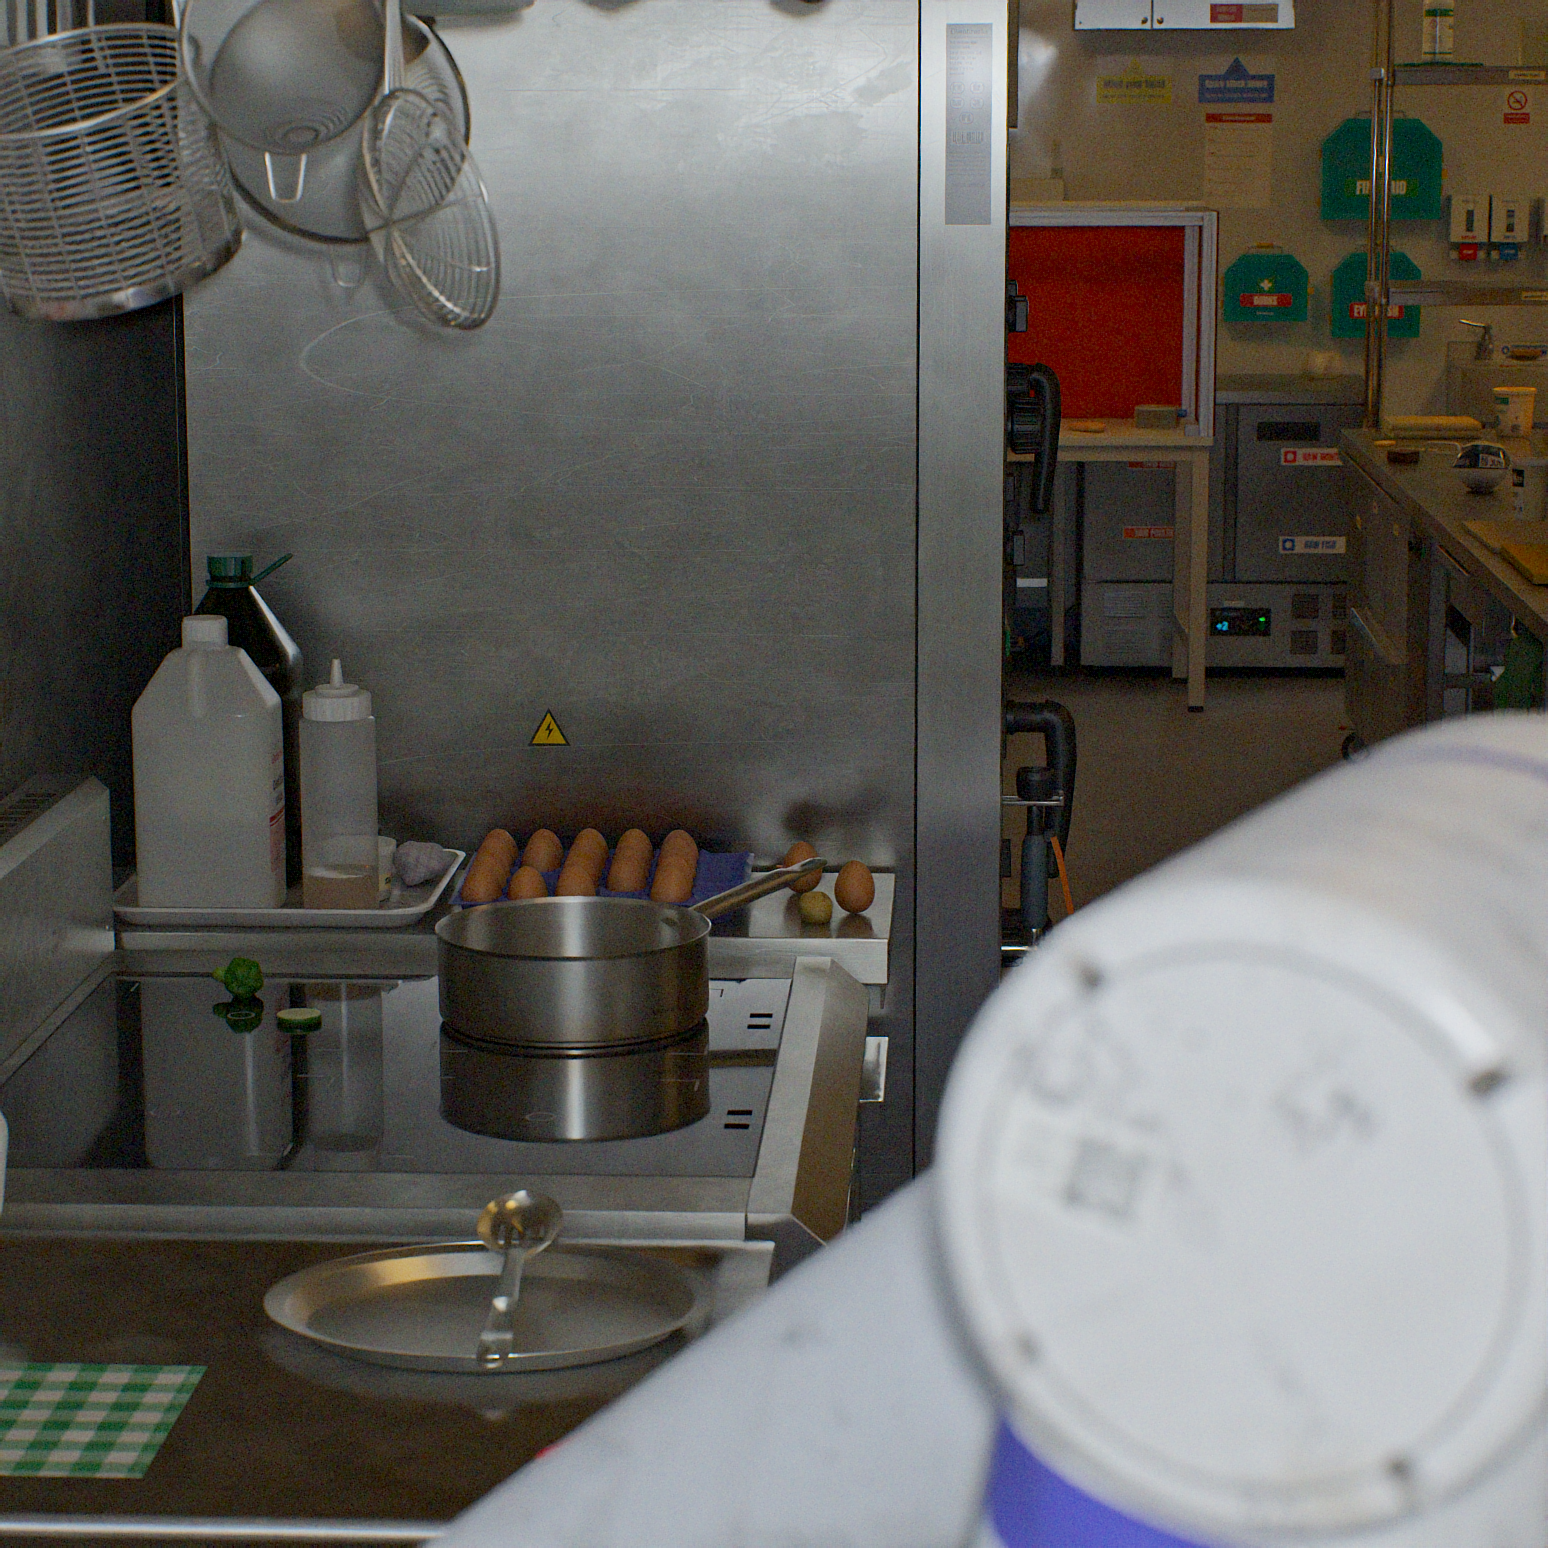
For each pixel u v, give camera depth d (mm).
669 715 4224
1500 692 7023
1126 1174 667
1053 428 5330
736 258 4128
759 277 4130
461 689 4231
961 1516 896
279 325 4168
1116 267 11332
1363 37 11914
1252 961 651
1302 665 11575
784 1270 3010
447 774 4249
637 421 4166
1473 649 8281
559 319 4150
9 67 2500
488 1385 2673
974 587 4179
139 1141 3210
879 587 4185
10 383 3844
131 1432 2579
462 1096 3351
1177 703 11136
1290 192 12015
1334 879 660
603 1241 2979
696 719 4223
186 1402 2640
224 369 4180
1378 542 9291
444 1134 3229
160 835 3948
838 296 4129
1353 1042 645
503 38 4098
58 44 2498
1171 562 11539
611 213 4126
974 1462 885
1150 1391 672
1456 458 8420
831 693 4209
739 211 4118
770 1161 3146
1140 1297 670
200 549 4218
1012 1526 725
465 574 4207
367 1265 2889
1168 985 658
